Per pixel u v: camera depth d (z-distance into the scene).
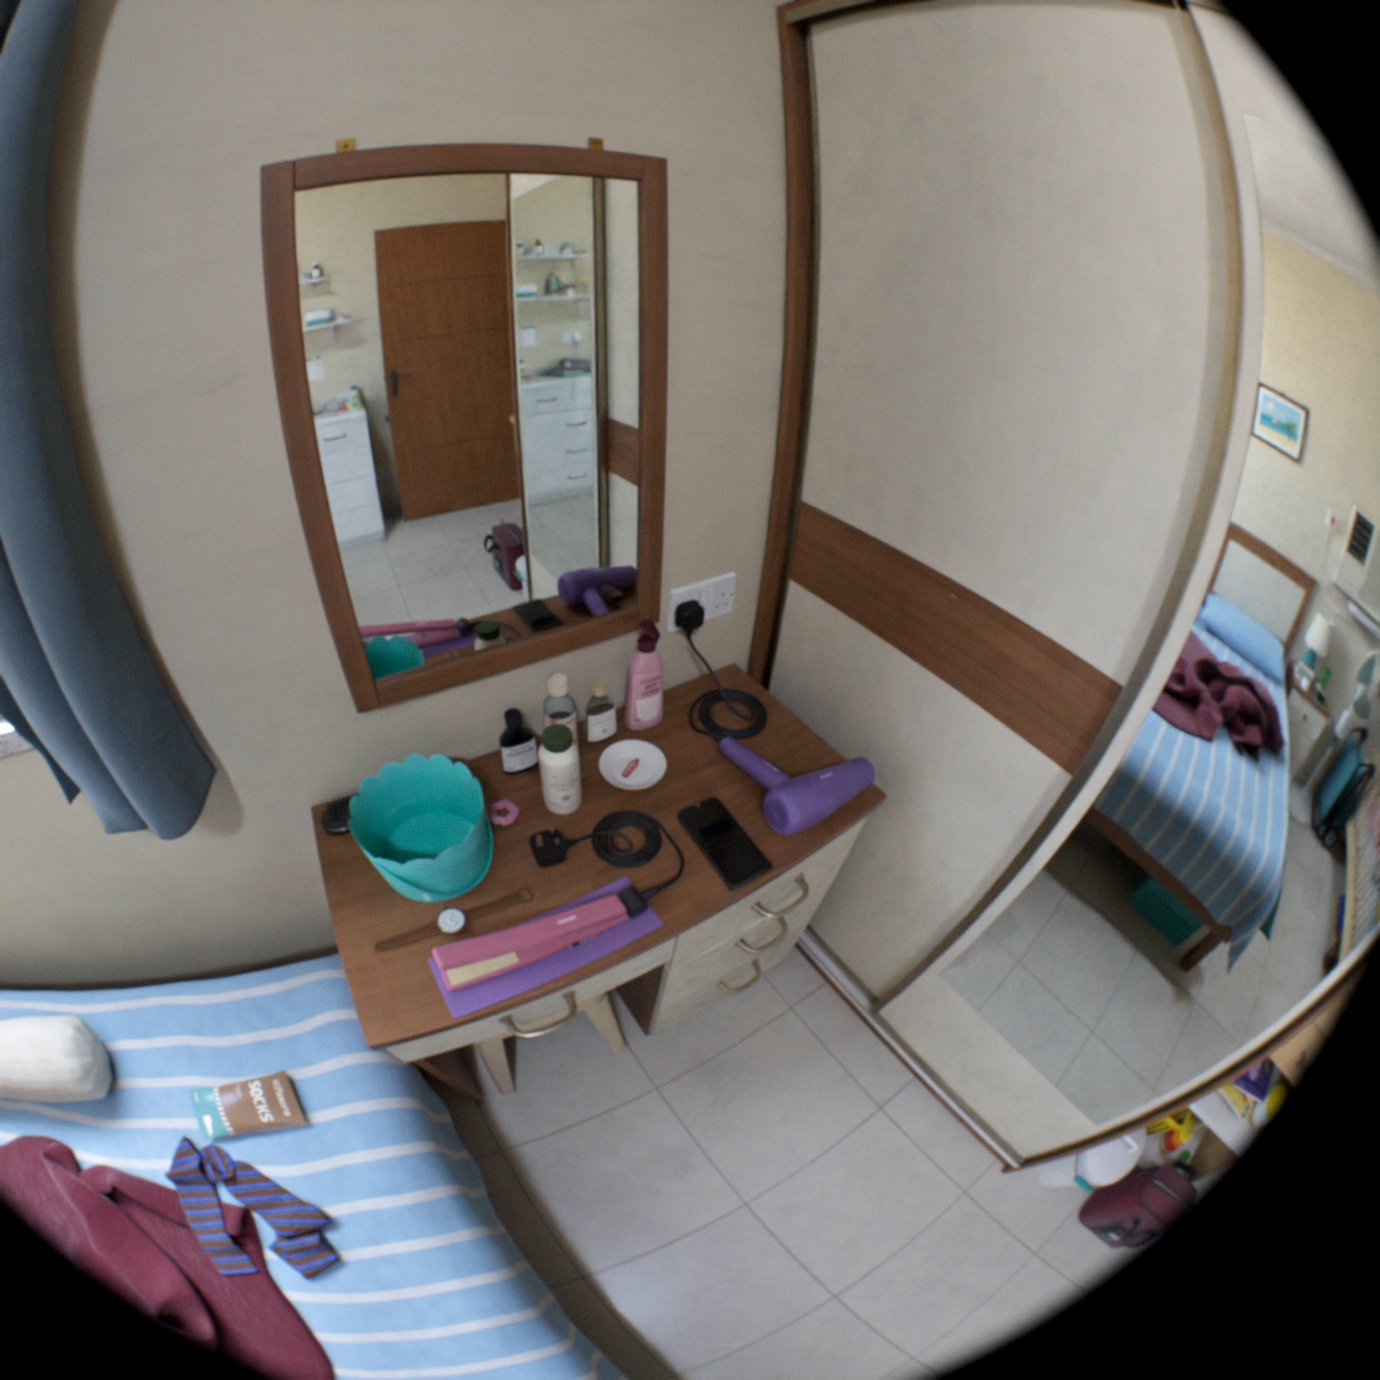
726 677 1.100
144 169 0.328
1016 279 0.474
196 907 0.776
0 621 0.345
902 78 0.455
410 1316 0.189
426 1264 0.294
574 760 0.770
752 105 0.616
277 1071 0.556
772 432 0.929
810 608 1.008
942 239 0.545
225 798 0.727
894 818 0.894
